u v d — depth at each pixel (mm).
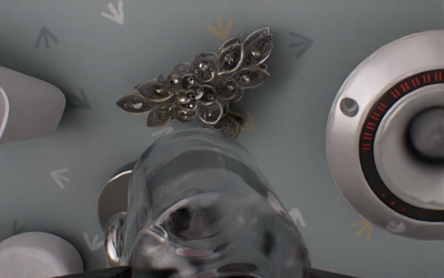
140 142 381
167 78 342
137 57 367
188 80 338
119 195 376
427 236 301
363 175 294
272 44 337
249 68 339
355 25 341
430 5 331
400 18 336
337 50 346
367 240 374
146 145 381
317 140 362
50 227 409
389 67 281
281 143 366
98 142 386
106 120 381
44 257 377
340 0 339
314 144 363
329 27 344
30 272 388
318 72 351
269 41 351
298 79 354
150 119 376
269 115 363
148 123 355
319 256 382
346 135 292
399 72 278
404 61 278
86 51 371
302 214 376
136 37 364
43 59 377
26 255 382
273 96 359
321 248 380
